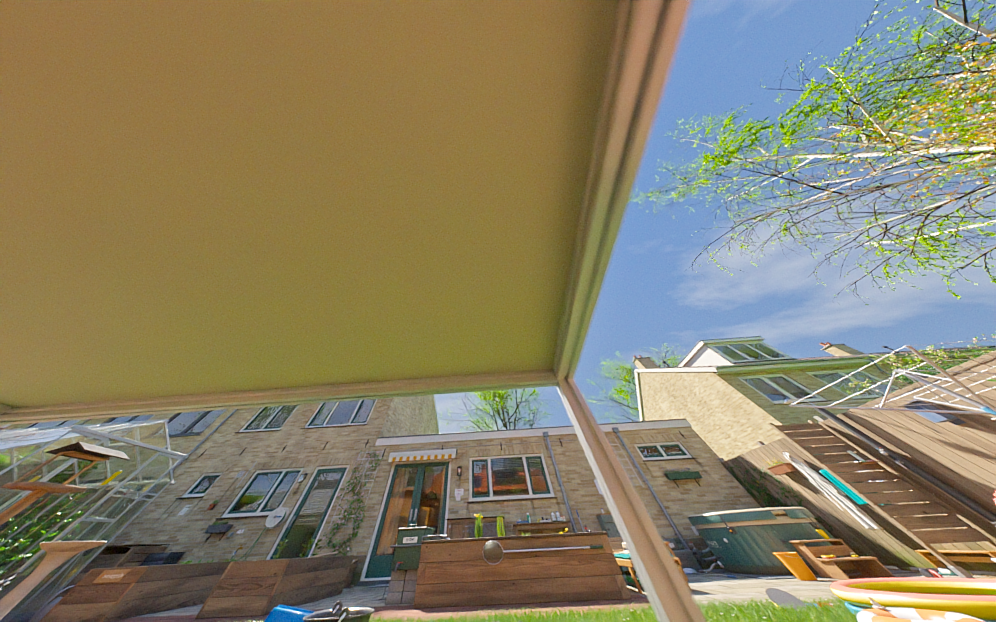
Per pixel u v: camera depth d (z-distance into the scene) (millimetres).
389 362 589
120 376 590
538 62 232
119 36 211
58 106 241
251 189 302
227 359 556
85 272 378
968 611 1175
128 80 230
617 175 277
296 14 206
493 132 269
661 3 189
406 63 229
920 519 2706
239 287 410
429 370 622
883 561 3328
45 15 201
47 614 2578
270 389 659
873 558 2829
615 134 242
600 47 226
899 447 3063
